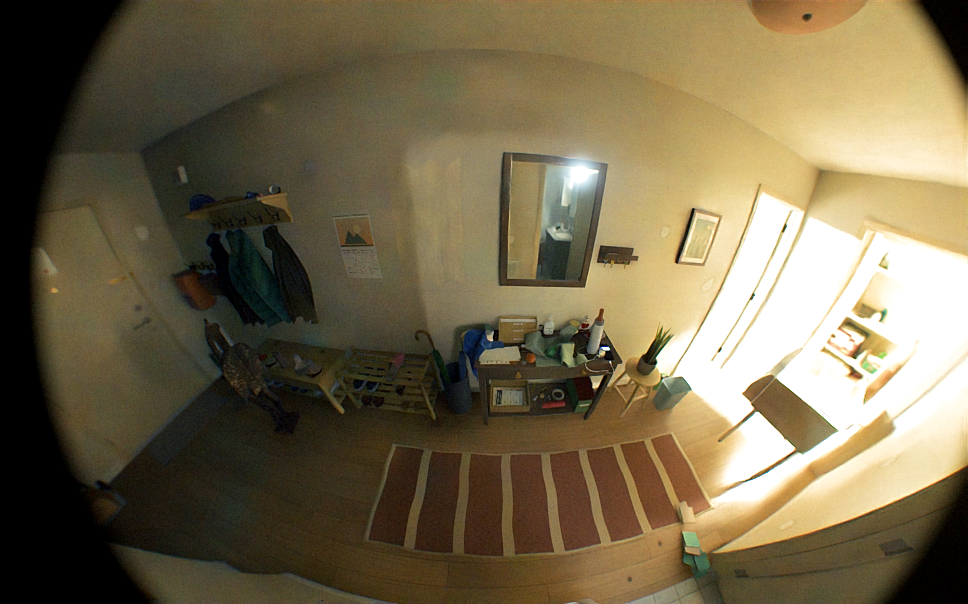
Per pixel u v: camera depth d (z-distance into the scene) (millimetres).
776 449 1039
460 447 1328
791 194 1043
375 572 559
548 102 838
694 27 377
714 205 1100
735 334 1847
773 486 807
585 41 598
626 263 1237
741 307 1775
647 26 441
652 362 1456
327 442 1135
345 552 597
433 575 611
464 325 1430
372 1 349
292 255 1056
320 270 1161
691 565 571
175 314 877
